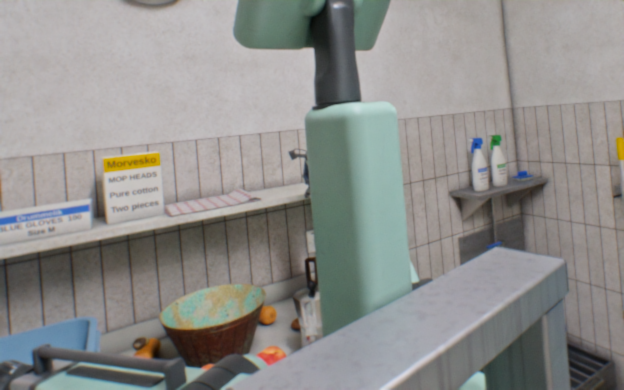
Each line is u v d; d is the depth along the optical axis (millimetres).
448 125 2185
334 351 391
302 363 375
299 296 1213
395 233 509
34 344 1074
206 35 1559
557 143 2238
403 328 423
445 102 2188
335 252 514
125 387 537
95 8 1370
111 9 1395
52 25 1303
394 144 520
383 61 1991
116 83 1389
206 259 1502
